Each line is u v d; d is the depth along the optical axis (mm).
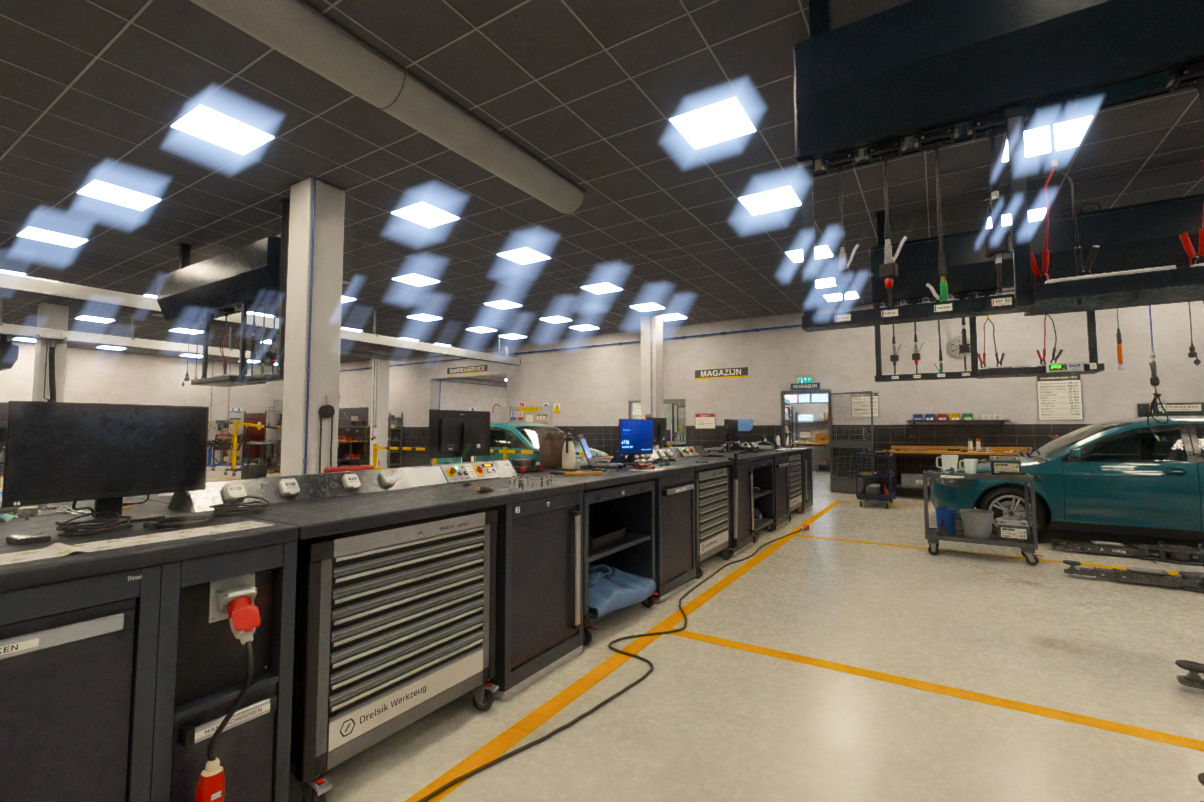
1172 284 2093
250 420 20626
